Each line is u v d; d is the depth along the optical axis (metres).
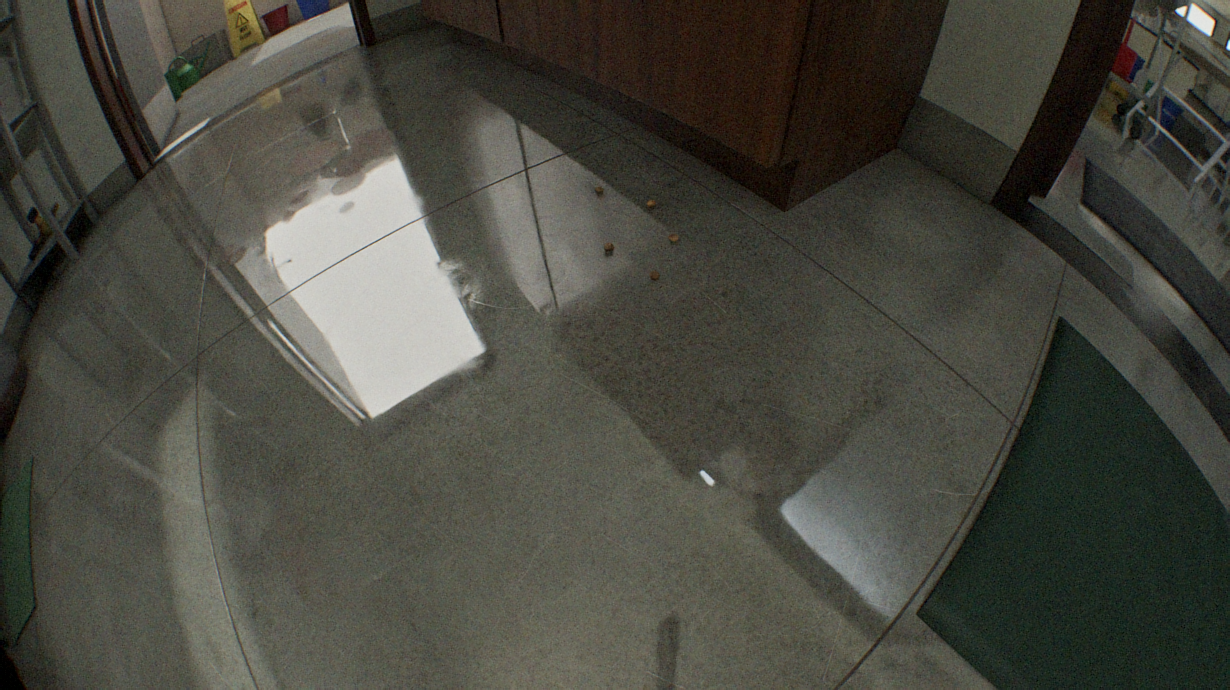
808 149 0.416
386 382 0.330
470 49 0.934
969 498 0.268
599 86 0.632
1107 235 0.523
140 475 0.225
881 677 0.192
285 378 0.325
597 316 0.381
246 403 0.303
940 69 0.487
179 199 0.575
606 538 0.262
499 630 0.217
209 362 0.327
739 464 0.297
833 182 0.523
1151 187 0.764
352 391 0.322
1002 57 0.400
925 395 0.330
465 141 0.592
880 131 0.526
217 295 0.392
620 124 0.615
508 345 0.359
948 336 0.371
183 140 0.856
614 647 0.216
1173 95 1.143
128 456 0.233
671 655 0.213
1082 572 0.203
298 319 0.371
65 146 0.386
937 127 0.536
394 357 0.347
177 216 0.530
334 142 0.632
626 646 0.216
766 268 0.423
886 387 0.336
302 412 0.305
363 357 0.345
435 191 0.507
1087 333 0.374
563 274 0.413
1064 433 0.290
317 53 1.233
